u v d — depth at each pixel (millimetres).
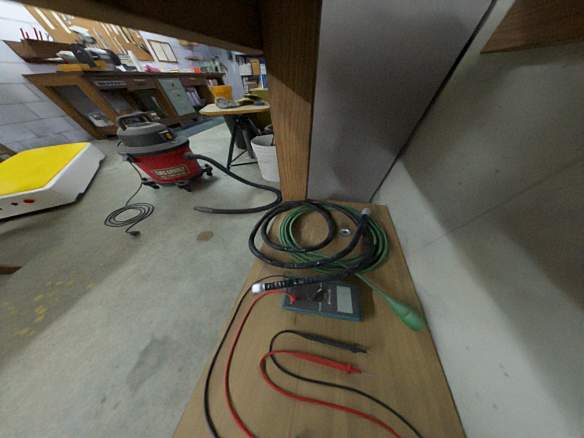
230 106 985
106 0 90
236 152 1789
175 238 836
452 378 238
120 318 558
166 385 431
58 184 1024
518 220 194
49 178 1025
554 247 162
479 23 308
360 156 562
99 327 540
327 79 403
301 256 402
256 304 334
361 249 430
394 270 381
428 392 235
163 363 465
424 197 377
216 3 162
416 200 405
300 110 334
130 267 712
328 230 487
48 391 430
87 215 1009
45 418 395
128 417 392
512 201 204
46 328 543
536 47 197
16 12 1683
